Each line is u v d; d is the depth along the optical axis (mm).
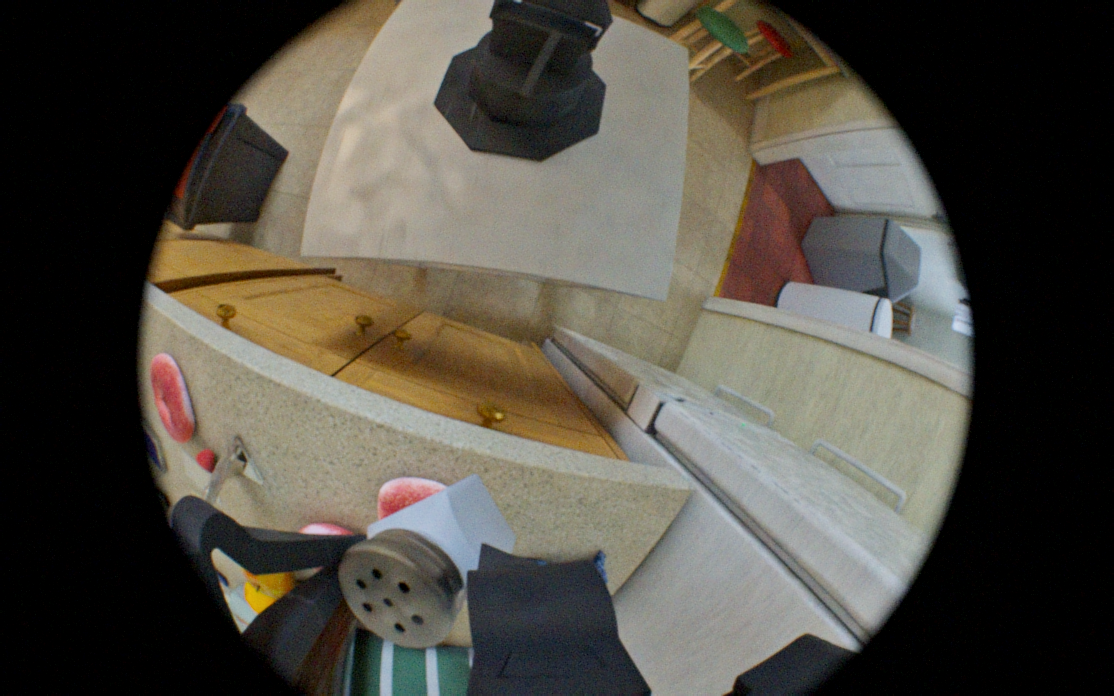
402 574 62
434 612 59
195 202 282
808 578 149
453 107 244
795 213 1289
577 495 245
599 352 708
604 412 575
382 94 218
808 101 664
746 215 1209
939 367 266
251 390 150
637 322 1221
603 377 625
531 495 234
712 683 149
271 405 159
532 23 132
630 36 251
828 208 1363
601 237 342
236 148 347
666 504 281
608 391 610
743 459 274
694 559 271
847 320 945
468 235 306
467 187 289
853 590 96
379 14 471
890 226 741
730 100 997
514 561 65
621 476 258
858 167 828
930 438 265
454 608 64
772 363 861
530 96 208
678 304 1246
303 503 185
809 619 116
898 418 382
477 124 259
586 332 1179
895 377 415
